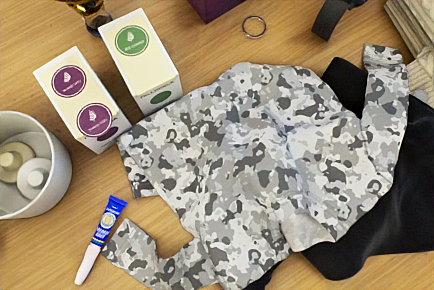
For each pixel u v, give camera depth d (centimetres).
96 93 37.4
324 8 40.8
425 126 39.0
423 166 41.6
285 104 43.2
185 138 43.0
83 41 47.0
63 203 42.3
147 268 40.5
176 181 42.5
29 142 43.5
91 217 42.0
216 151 40.1
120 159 43.5
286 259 41.1
